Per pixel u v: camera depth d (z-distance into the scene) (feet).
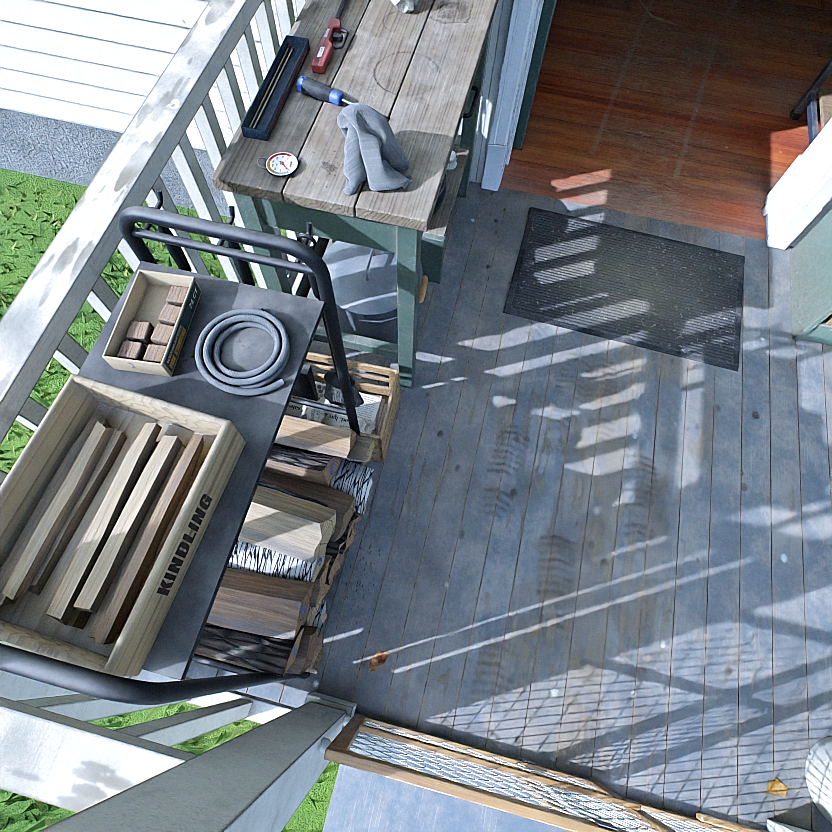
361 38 4.206
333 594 5.019
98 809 1.282
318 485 4.240
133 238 2.713
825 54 8.258
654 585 5.128
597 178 7.152
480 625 4.954
